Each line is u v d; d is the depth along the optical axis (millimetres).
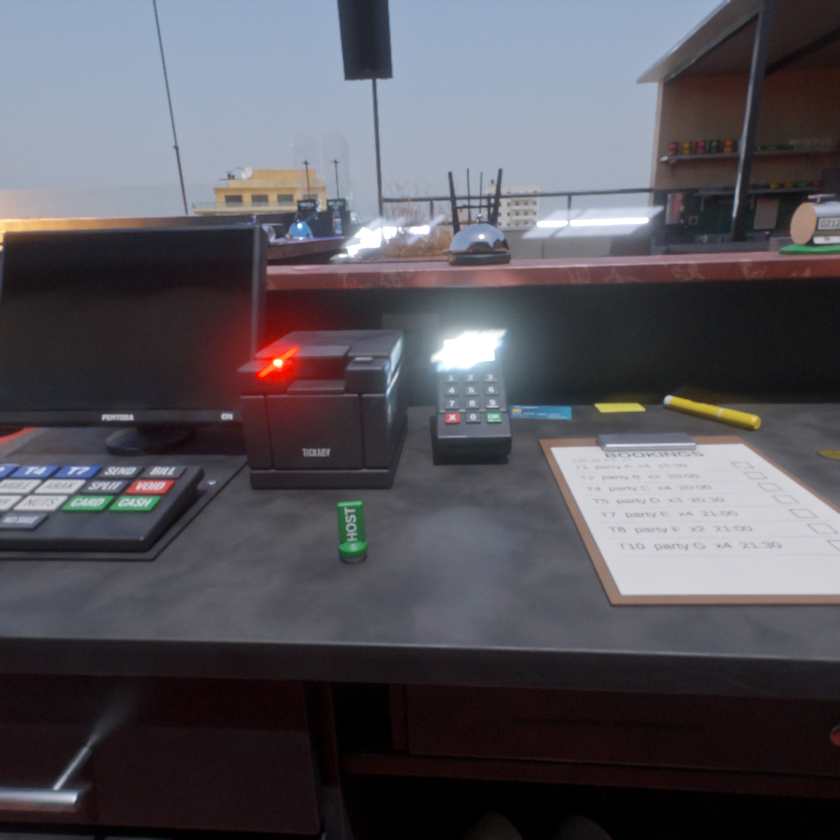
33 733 439
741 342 850
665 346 860
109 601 423
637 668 360
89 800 455
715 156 5780
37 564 475
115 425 669
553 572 440
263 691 411
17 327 686
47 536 481
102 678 418
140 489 531
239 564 464
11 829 485
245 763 432
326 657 376
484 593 417
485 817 691
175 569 460
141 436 707
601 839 659
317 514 541
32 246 695
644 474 593
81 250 689
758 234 6151
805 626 375
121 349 672
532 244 6374
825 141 5719
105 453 699
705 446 661
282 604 413
